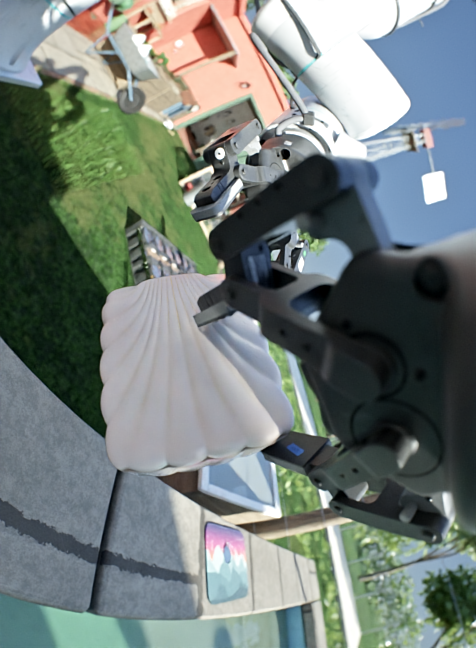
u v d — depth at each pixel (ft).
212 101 18.288
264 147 0.710
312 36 0.615
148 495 1.008
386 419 0.230
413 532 0.242
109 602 0.550
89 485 0.760
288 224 0.238
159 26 11.284
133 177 7.380
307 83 0.825
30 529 0.486
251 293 0.304
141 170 8.252
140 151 8.761
